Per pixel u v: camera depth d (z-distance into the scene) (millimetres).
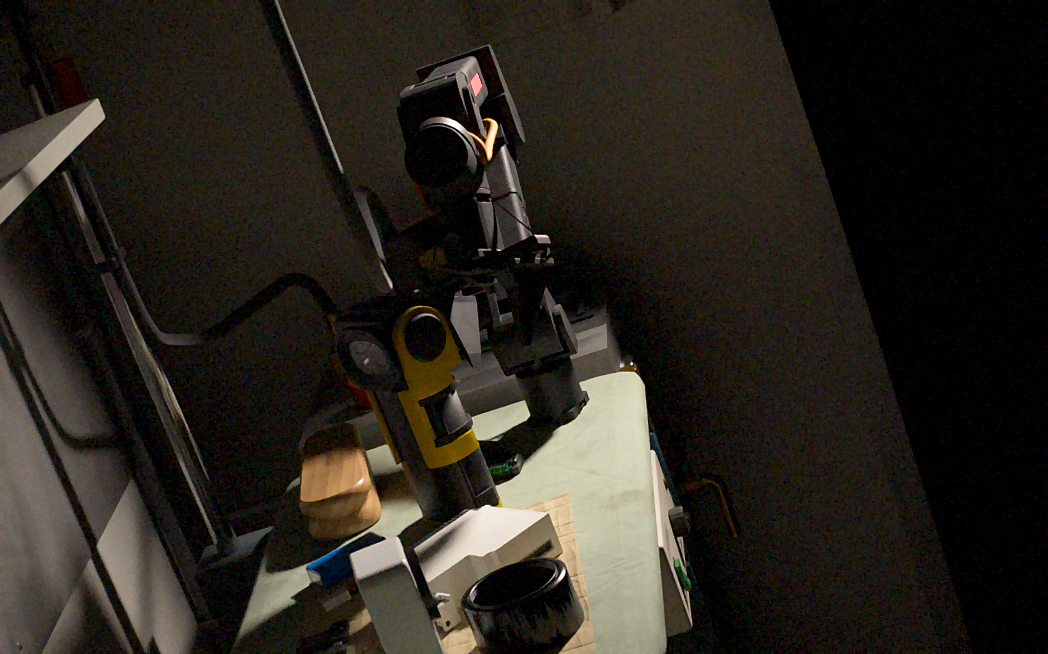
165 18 2619
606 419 2201
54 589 2148
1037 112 6071
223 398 2777
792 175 2672
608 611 1765
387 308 1995
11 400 2201
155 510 2564
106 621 2274
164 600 2487
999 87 5759
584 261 2713
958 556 3645
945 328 4699
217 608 2344
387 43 2627
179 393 2775
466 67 2213
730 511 2627
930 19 6136
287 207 2695
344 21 2619
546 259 2024
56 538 2201
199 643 2561
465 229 2044
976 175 5696
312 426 2522
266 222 2701
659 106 2648
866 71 5220
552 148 2667
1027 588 3447
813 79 6372
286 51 1953
